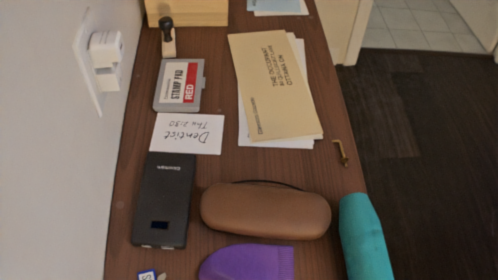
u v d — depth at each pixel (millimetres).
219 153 560
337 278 459
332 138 581
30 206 284
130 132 578
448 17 2146
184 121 591
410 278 1253
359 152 1552
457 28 2087
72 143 383
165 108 591
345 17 1632
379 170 1505
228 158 556
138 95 621
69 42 373
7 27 247
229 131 583
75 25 387
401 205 1418
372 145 1574
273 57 672
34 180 294
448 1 2255
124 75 605
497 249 1305
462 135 1620
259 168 548
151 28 720
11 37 254
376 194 1443
